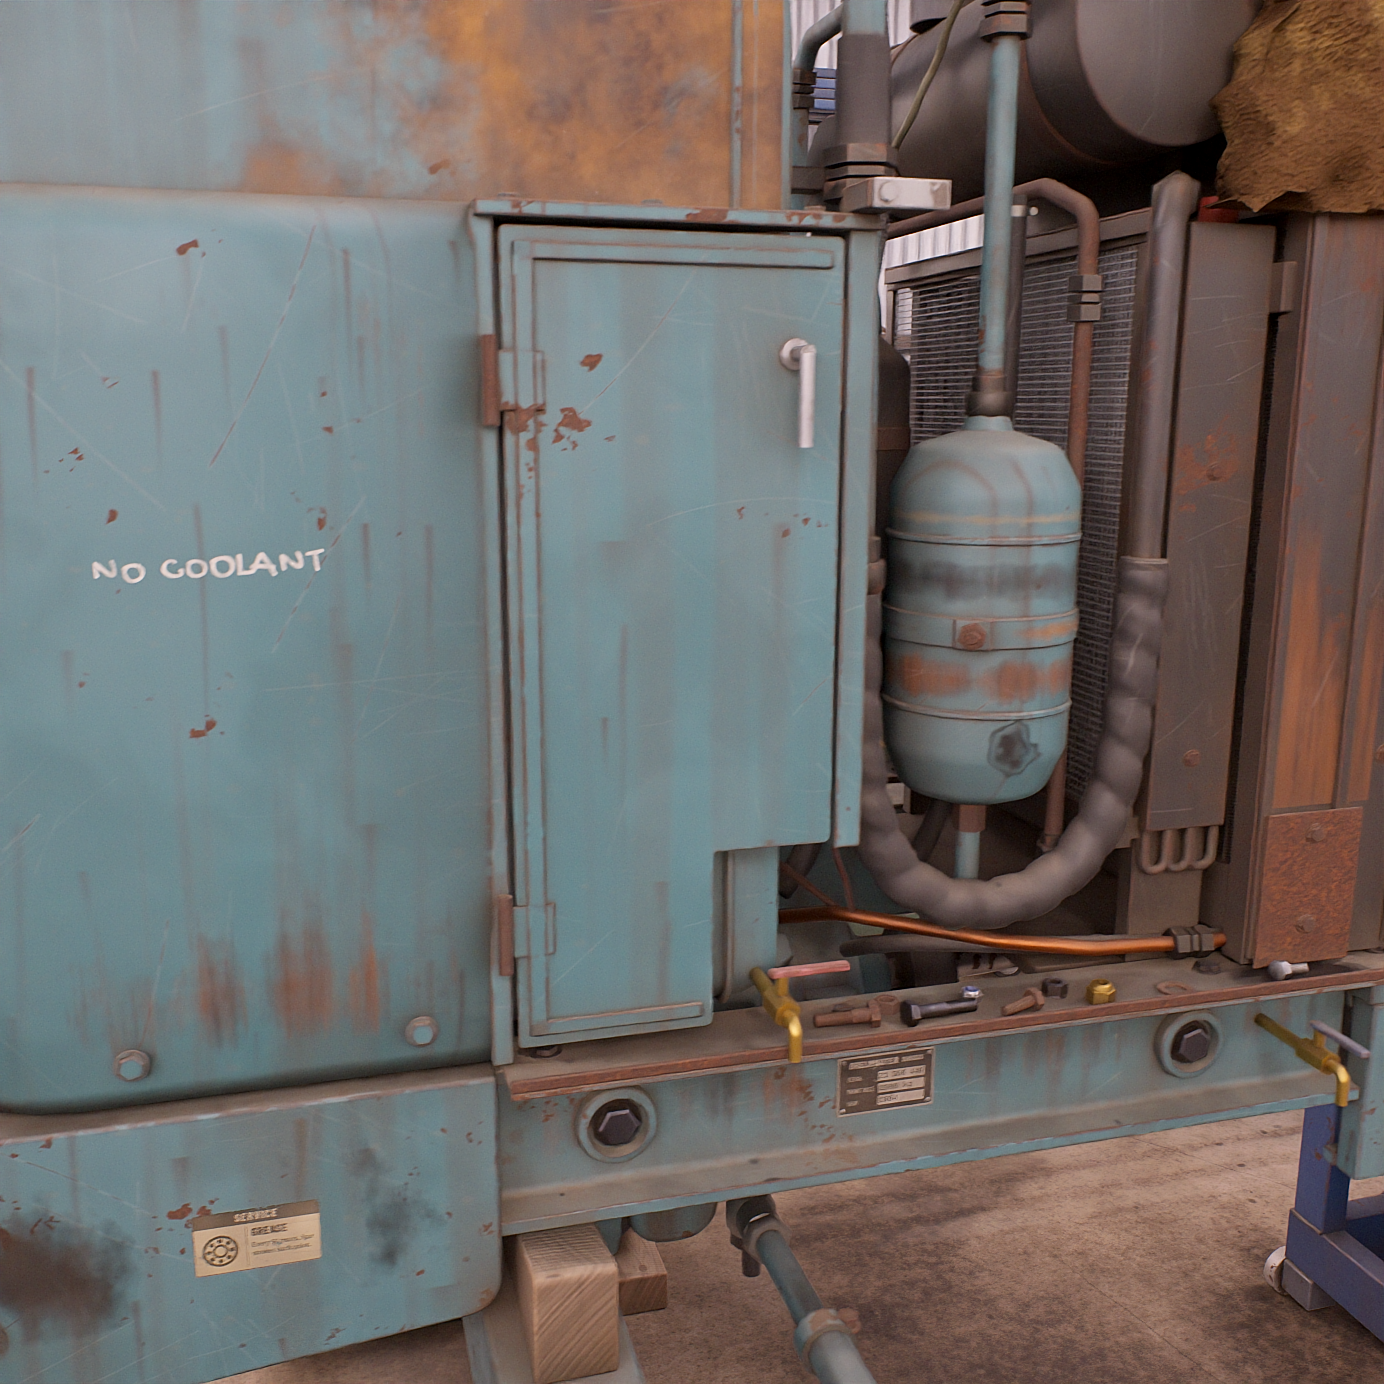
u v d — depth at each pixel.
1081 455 1.140
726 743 1.020
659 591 0.982
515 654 0.962
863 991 1.368
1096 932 1.312
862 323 0.983
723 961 1.086
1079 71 1.070
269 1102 0.986
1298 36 1.035
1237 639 1.178
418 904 0.981
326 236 0.875
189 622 0.897
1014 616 1.065
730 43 0.944
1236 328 1.117
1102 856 1.151
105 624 0.883
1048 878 1.143
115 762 0.903
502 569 0.975
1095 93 1.071
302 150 0.885
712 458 0.972
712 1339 2.362
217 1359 1.008
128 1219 0.968
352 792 0.950
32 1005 0.923
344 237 0.878
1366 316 1.113
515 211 0.897
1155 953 1.247
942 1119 1.195
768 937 1.101
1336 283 1.099
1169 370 1.081
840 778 1.052
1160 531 1.110
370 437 0.904
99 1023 0.938
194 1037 0.959
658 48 0.931
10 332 0.834
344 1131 0.999
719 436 0.971
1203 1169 2.892
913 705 1.107
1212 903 1.265
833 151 0.987
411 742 0.954
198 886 0.935
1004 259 1.074
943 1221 2.705
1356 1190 2.817
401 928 0.981
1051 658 1.087
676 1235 1.356
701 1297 2.472
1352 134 1.049
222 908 0.943
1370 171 1.063
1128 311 1.142
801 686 1.027
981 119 1.231
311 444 0.894
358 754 0.946
